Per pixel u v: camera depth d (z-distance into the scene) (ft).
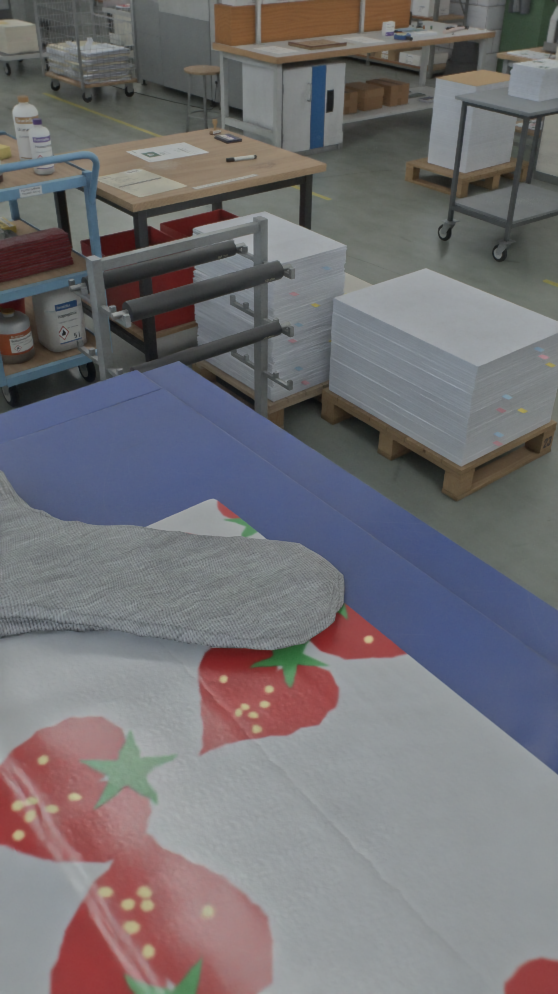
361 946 1.035
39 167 10.368
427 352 9.620
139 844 1.138
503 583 1.601
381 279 15.556
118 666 1.393
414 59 31.480
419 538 1.706
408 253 16.657
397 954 1.026
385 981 1.002
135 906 1.065
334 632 1.464
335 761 1.251
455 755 1.263
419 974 1.007
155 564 1.519
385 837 1.153
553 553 9.294
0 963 1.012
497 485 10.321
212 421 2.057
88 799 1.191
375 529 1.727
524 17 30.252
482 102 15.249
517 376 9.718
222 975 1.004
